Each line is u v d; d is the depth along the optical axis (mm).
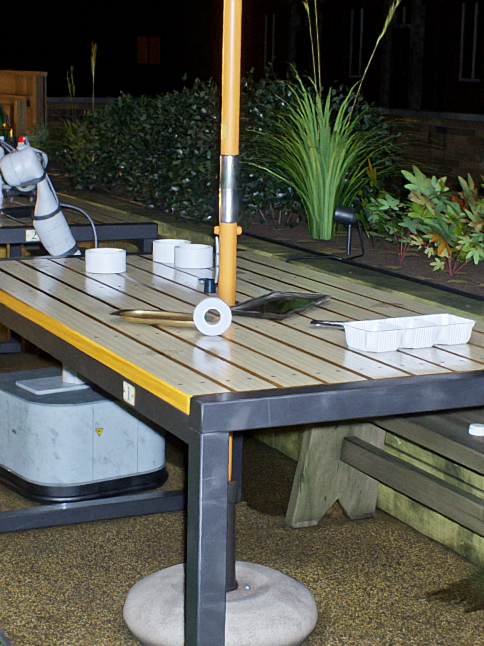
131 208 5790
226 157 2913
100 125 6331
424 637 3078
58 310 2849
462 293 3767
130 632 3058
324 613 3201
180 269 3464
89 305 2916
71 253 3989
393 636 3080
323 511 3807
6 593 3278
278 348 2514
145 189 5773
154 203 6139
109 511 3812
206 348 2498
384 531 3781
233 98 2891
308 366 2368
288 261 4346
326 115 4753
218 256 2991
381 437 3782
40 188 3889
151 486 4082
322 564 3518
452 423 3188
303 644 3026
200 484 2113
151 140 6064
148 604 3022
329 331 2685
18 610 3178
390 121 13867
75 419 3905
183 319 2756
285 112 5084
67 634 3051
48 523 3739
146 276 3333
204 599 2151
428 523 3735
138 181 6398
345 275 4046
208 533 2133
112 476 4007
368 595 3317
